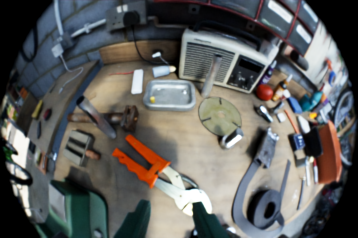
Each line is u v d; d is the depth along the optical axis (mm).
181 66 277
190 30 218
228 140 205
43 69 251
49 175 711
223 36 225
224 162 216
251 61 213
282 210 145
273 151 194
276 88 290
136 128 240
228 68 253
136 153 214
